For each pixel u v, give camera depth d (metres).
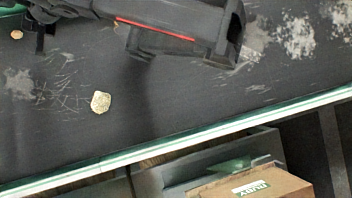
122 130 0.793
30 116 0.740
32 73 0.738
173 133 0.825
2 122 0.727
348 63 0.945
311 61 0.914
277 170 0.961
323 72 0.925
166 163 1.098
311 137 1.836
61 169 0.794
